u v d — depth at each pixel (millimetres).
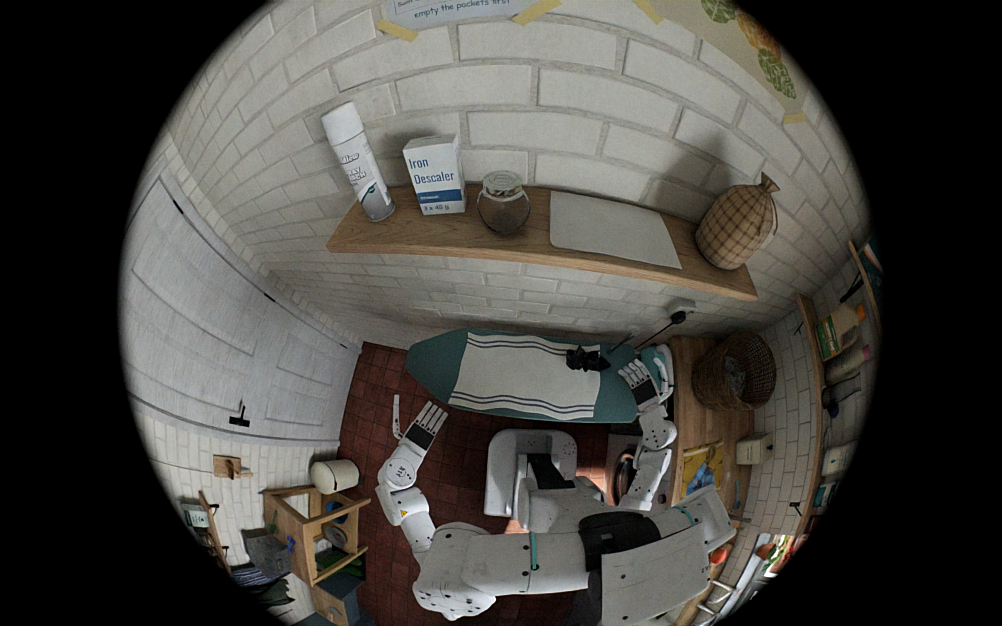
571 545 174
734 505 388
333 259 692
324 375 1329
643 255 303
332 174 374
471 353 873
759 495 313
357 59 163
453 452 1422
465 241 324
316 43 103
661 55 123
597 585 99
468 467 1369
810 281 295
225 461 350
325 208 469
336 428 1399
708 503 182
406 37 147
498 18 131
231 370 569
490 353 872
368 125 284
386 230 346
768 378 522
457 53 183
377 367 1723
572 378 816
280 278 910
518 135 301
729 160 211
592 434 1449
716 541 105
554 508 341
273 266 794
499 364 851
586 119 255
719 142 195
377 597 623
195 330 357
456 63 198
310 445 1064
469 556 180
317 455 1121
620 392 779
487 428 1507
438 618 573
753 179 211
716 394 576
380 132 299
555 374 826
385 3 82
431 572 147
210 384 413
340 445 1389
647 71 155
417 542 300
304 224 525
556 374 826
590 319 836
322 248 634
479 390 807
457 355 872
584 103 233
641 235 323
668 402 1058
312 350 1219
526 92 234
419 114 275
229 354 563
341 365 1527
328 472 988
